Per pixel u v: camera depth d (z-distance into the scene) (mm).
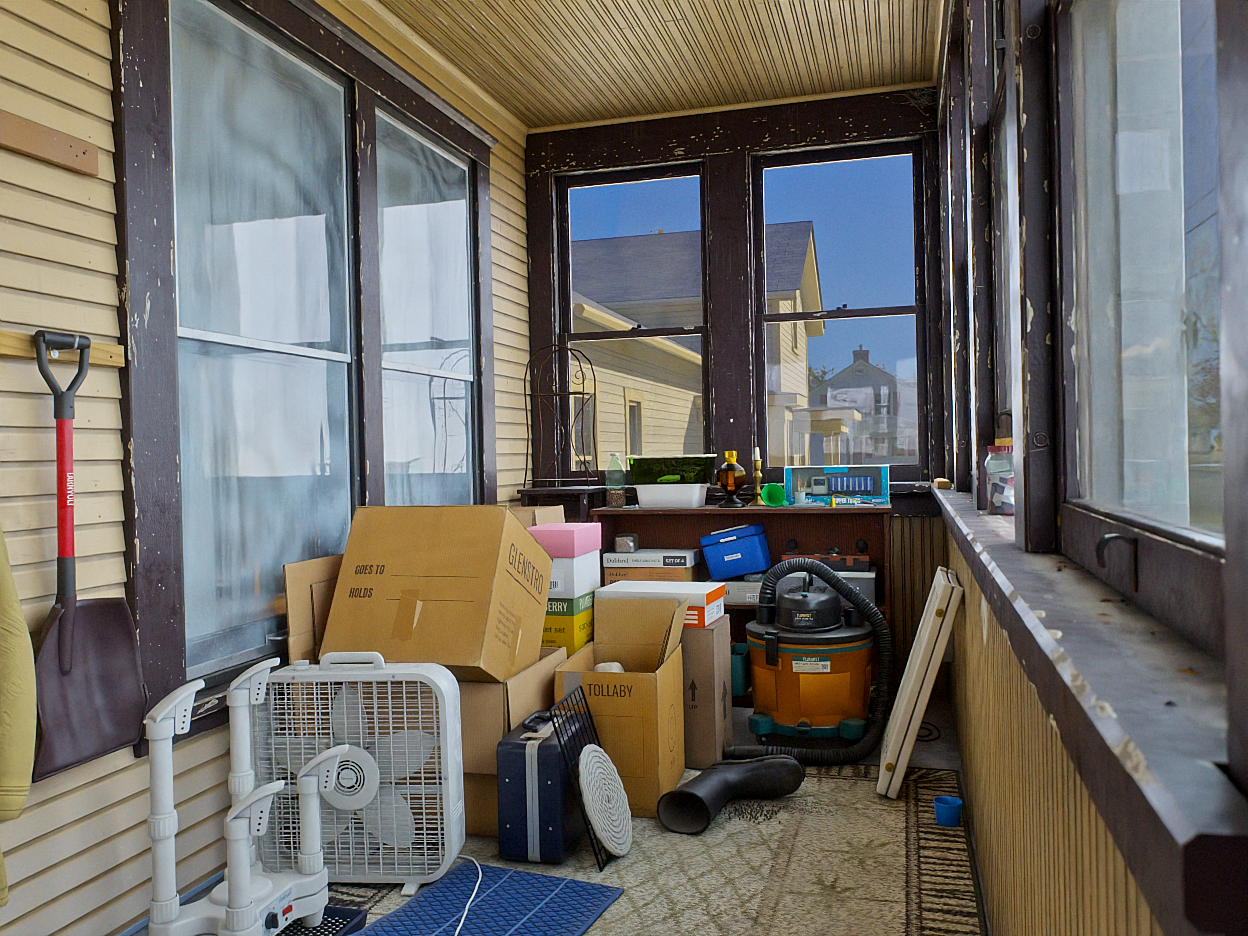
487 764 2739
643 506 4281
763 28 3635
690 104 4410
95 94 2204
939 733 3668
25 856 1991
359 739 2480
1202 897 385
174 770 2392
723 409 4470
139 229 2280
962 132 3268
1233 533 448
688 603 3318
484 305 4154
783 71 4048
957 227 3265
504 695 2753
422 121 3642
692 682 3320
